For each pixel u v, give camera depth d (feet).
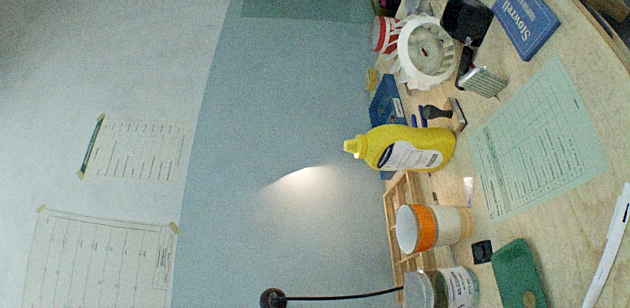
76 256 1.818
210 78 3.015
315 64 3.412
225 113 2.820
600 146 0.778
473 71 1.191
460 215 1.437
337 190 2.622
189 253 2.082
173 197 2.286
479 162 1.443
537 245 1.019
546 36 0.984
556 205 0.952
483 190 1.395
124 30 3.182
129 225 2.073
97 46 2.968
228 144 2.650
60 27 3.029
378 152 1.595
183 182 2.373
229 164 2.549
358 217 2.523
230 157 2.586
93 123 2.455
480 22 1.346
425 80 1.576
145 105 2.686
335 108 3.114
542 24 0.987
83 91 2.611
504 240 1.212
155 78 2.882
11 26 2.880
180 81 2.923
